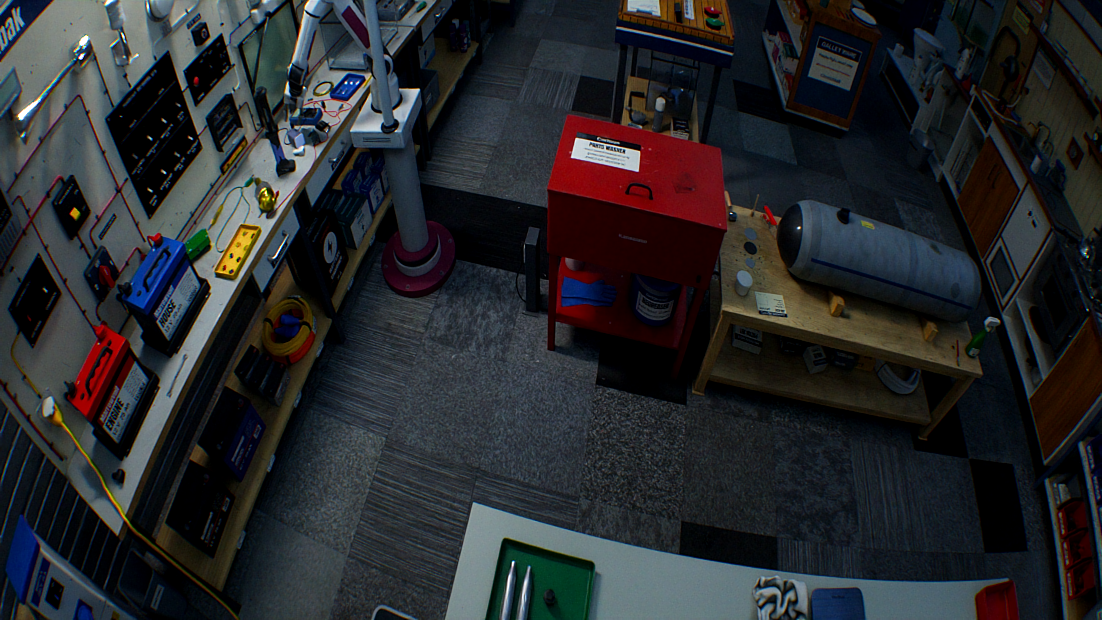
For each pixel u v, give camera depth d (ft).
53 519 3.698
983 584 3.161
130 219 4.399
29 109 2.473
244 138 6.334
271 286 8.791
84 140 3.491
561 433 7.414
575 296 7.928
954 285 5.809
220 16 5.329
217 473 5.998
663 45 8.777
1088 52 5.860
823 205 6.332
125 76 3.935
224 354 7.602
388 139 6.757
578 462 7.157
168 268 4.335
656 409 7.687
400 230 8.499
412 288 8.692
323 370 7.814
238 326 7.943
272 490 6.553
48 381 3.221
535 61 13.807
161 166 4.782
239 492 5.892
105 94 3.681
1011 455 6.935
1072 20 6.341
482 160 11.066
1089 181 6.310
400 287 8.695
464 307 8.695
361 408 7.469
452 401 7.641
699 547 6.445
